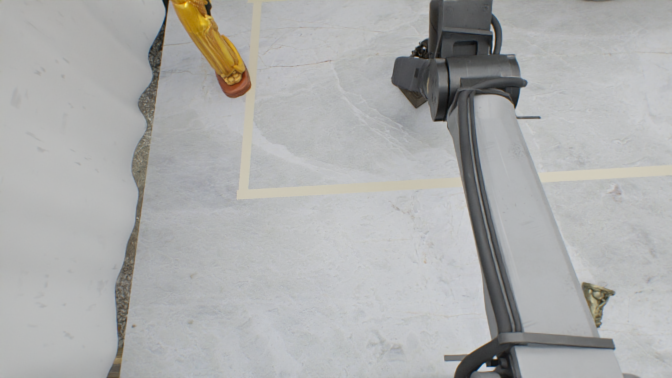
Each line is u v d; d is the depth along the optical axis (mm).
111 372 882
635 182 620
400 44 727
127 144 695
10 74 467
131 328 630
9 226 455
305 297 618
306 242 642
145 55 761
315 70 728
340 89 712
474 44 376
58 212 516
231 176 686
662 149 631
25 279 487
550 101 670
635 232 600
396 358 583
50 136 521
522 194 252
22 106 485
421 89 473
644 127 643
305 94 716
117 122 655
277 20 766
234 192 677
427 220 634
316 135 692
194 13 543
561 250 225
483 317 587
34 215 483
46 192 495
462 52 380
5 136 442
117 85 684
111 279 641
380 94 702
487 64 325
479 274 604
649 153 631
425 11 741
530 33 708
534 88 679
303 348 598
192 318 625
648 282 580
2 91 458
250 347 606
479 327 584
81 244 566
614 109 656
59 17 546
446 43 371
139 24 732
